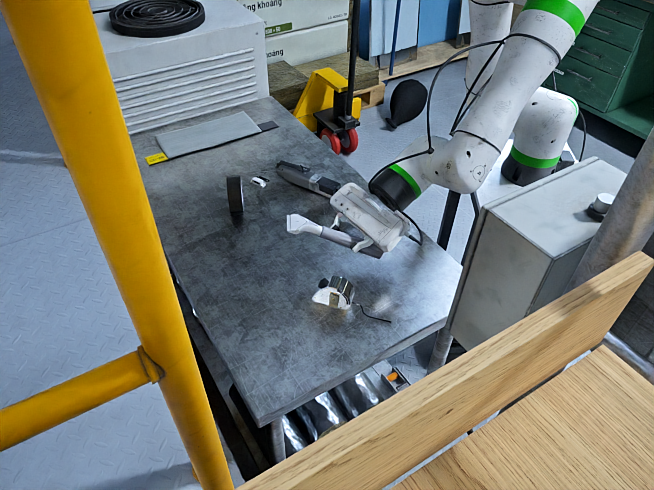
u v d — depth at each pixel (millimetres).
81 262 1301
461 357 386
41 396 440
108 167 315
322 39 3290
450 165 1017
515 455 463
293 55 3248
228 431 1721
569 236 680
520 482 445
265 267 1184
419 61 3744
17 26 252
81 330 1145
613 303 475
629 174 470
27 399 441
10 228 1393
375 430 343
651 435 478
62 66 267
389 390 1619
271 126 1640
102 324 1157
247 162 1496
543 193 749
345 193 1181
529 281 700
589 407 498
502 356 388
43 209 1453
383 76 3557
